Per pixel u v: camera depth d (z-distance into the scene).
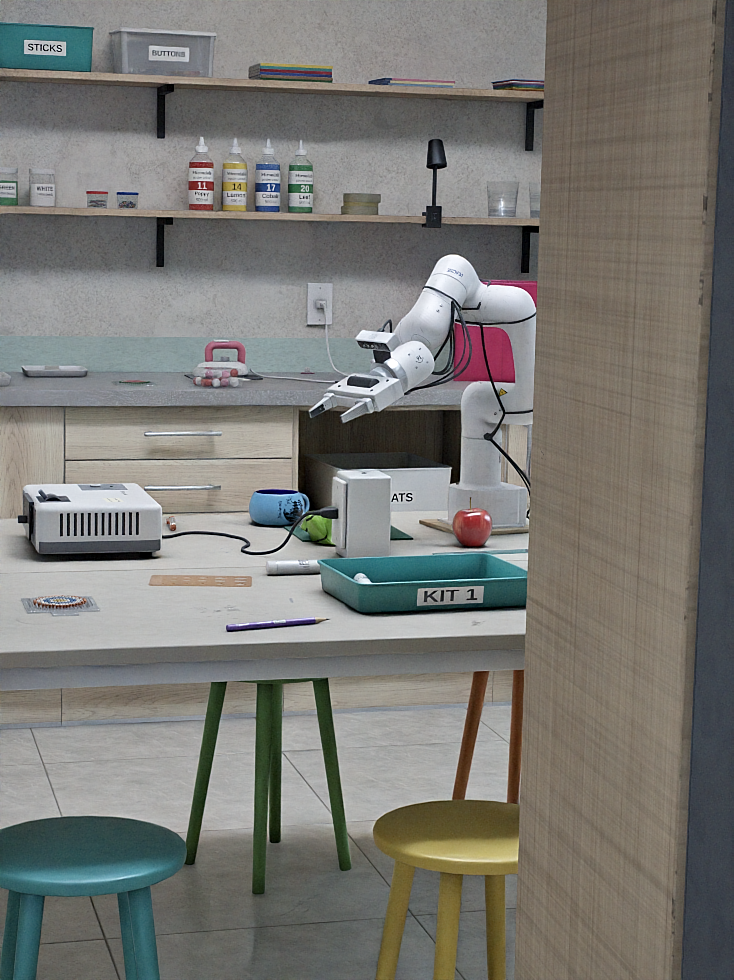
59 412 4.940
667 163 1.260
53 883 2.609
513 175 5.758
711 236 1.205
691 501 1.227
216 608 2.987
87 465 4.977
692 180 1.219
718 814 1.163
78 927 3.673
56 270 5.449
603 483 1.383
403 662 2.855
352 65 5.588
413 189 5.685
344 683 5.307
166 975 3.449
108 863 2.677
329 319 5.656
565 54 1.456
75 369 5.449
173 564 3.361
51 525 3.350
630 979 1.340
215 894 3.867
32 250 5.425
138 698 5.163
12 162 5.378
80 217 5.447
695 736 1.193
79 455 4.968
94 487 3.587
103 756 4.838
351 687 5.314
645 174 1.298
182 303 5.554
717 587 1.160
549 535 1.503
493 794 4.588
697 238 1.212
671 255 1.254
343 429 5.703
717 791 1.164
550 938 1.510
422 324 3.566
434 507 5.330
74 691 5.115
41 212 5.214
